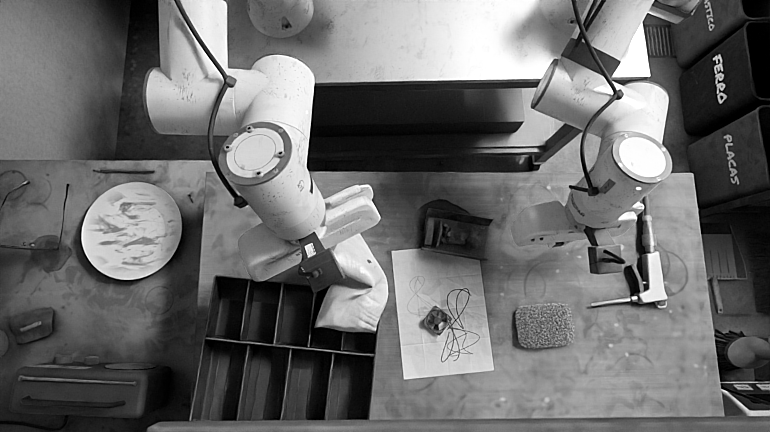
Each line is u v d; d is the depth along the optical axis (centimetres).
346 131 158.3
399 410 87.7
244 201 52.5
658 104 68.7
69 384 86.6
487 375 89.2
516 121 155.1
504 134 164.8
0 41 125.7
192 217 105.4
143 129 184.7
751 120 156.0
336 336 84.2
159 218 104.7
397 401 87.9
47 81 144.1
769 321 177.2
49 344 99.6
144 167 107.2
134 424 97.2
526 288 92.4
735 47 163.3
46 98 143.6
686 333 91.6
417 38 111.1
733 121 173.9
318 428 35.3
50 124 145.5
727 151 166.7
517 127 160.2
